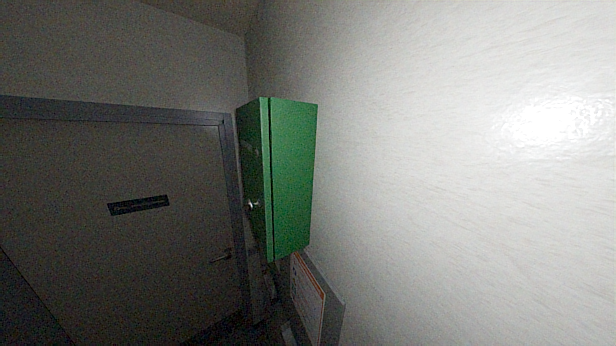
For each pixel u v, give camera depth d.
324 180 0.342
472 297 0.151
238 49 0.805
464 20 0.132
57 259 0.736
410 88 0.174
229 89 0.834
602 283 0.096
